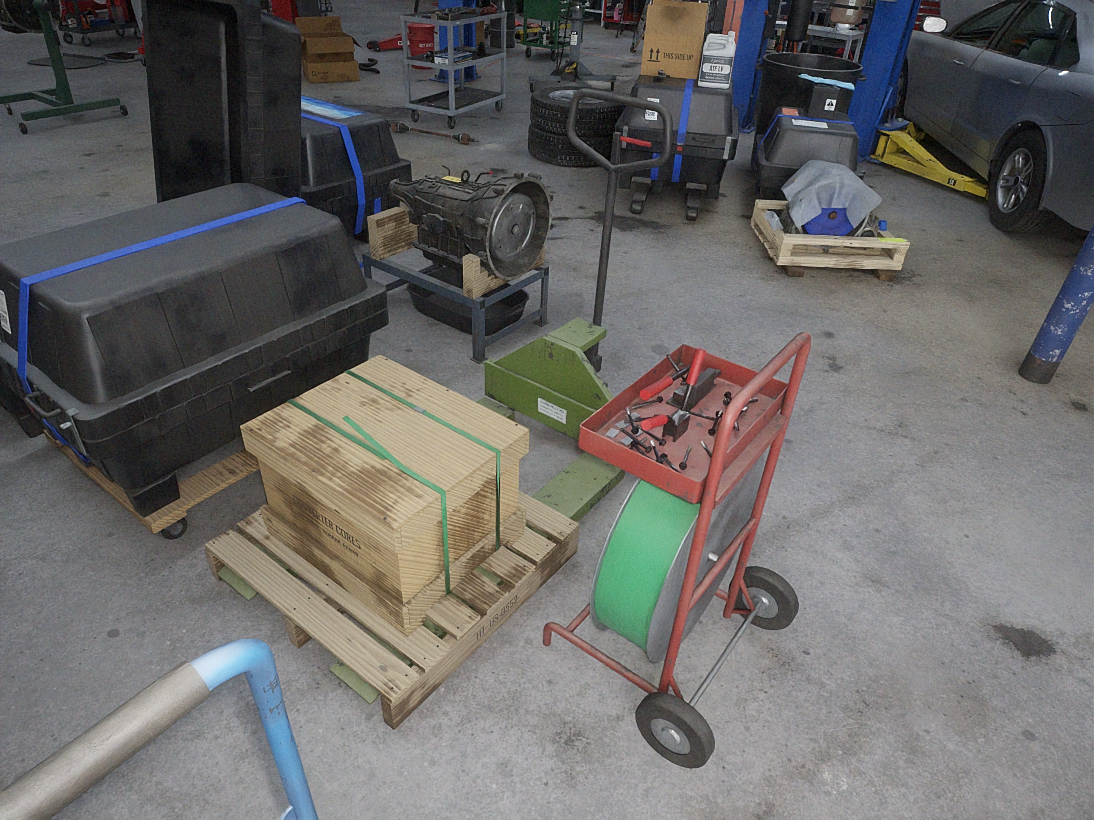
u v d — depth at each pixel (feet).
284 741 2.412
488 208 9.598
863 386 10.632
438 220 10.331
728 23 16.798
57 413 6.264
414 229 11.431
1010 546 8.021
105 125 20.250
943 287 13.647
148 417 6.502
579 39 25.027
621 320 11.974
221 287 6.887
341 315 7.922
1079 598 7.431
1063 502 8.676
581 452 9.073
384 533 5.557
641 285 13.103
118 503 7.968
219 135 11.294
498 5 32.213
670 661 5.623
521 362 8.822
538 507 7.592
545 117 18.212
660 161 7.406
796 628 6.983
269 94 9.543
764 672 6.563
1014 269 14.541
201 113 10.985
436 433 6.399
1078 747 6.059
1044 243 15.842
